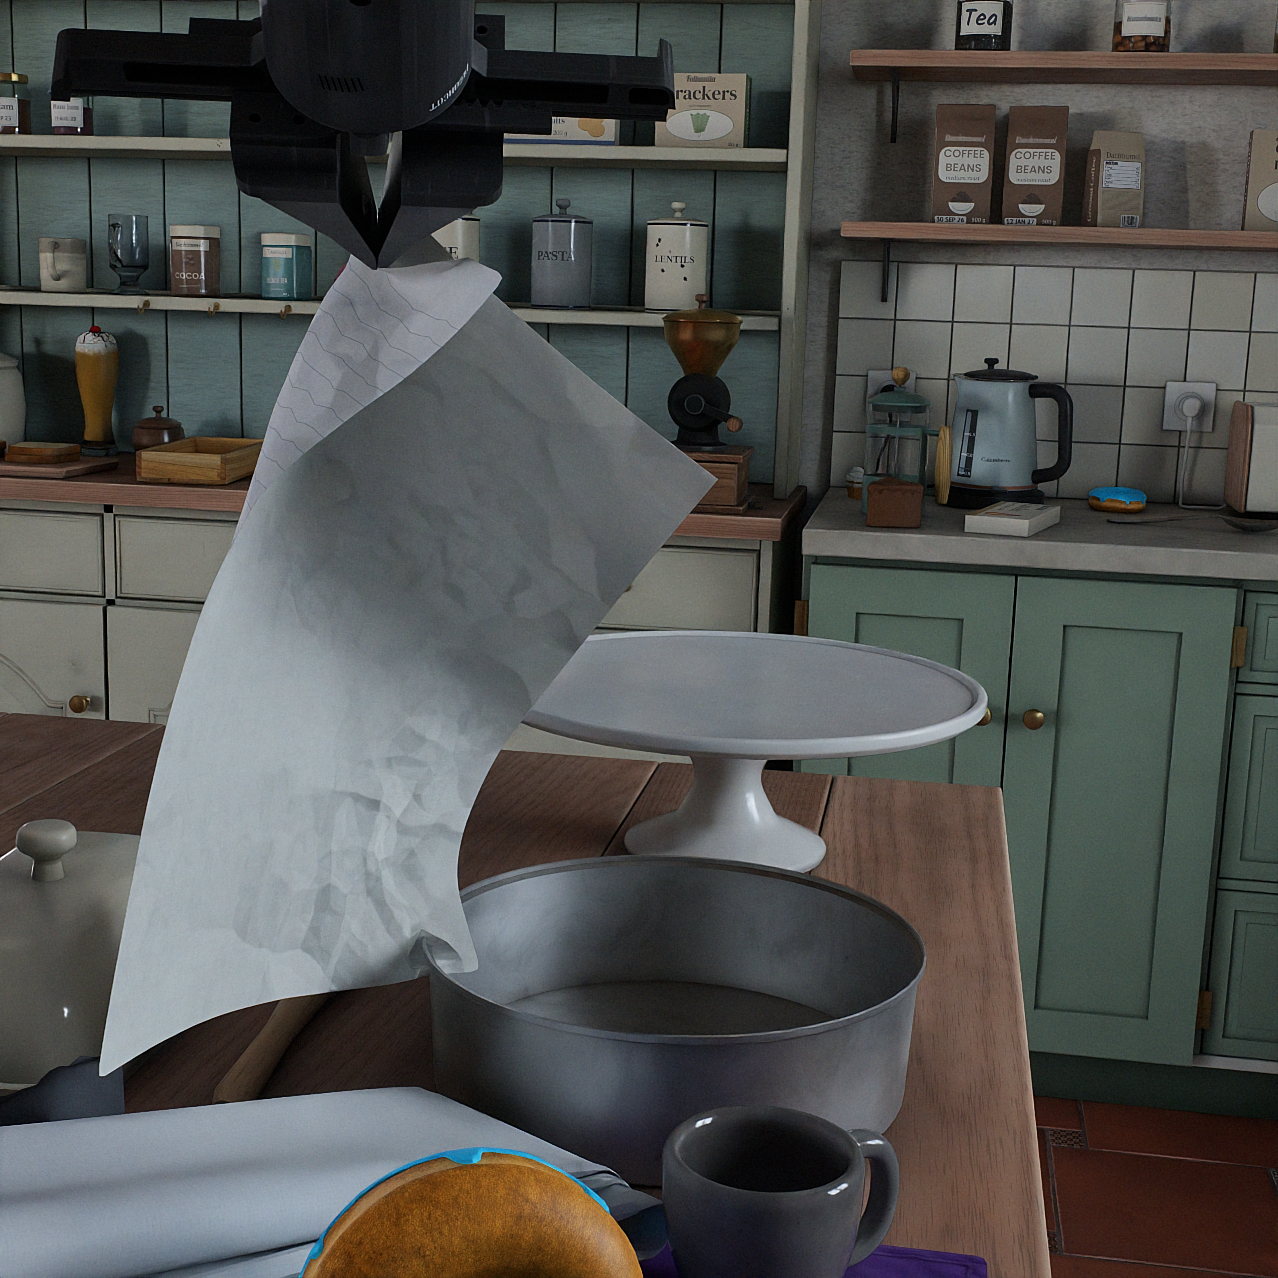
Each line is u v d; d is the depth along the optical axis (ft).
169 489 9.511
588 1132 2.123
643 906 2.722
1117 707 8.623
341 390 1.859
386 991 2.691
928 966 2.860
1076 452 10.232
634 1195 1.910
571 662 3.501
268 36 1.542
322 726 2.201
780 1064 2.108
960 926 3.047
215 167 10.789
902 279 10.228
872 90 10.146
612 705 3.153
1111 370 10.118
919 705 3.228
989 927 3.046
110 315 11.072
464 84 1.614
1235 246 9.274
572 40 10.291
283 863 2.192
